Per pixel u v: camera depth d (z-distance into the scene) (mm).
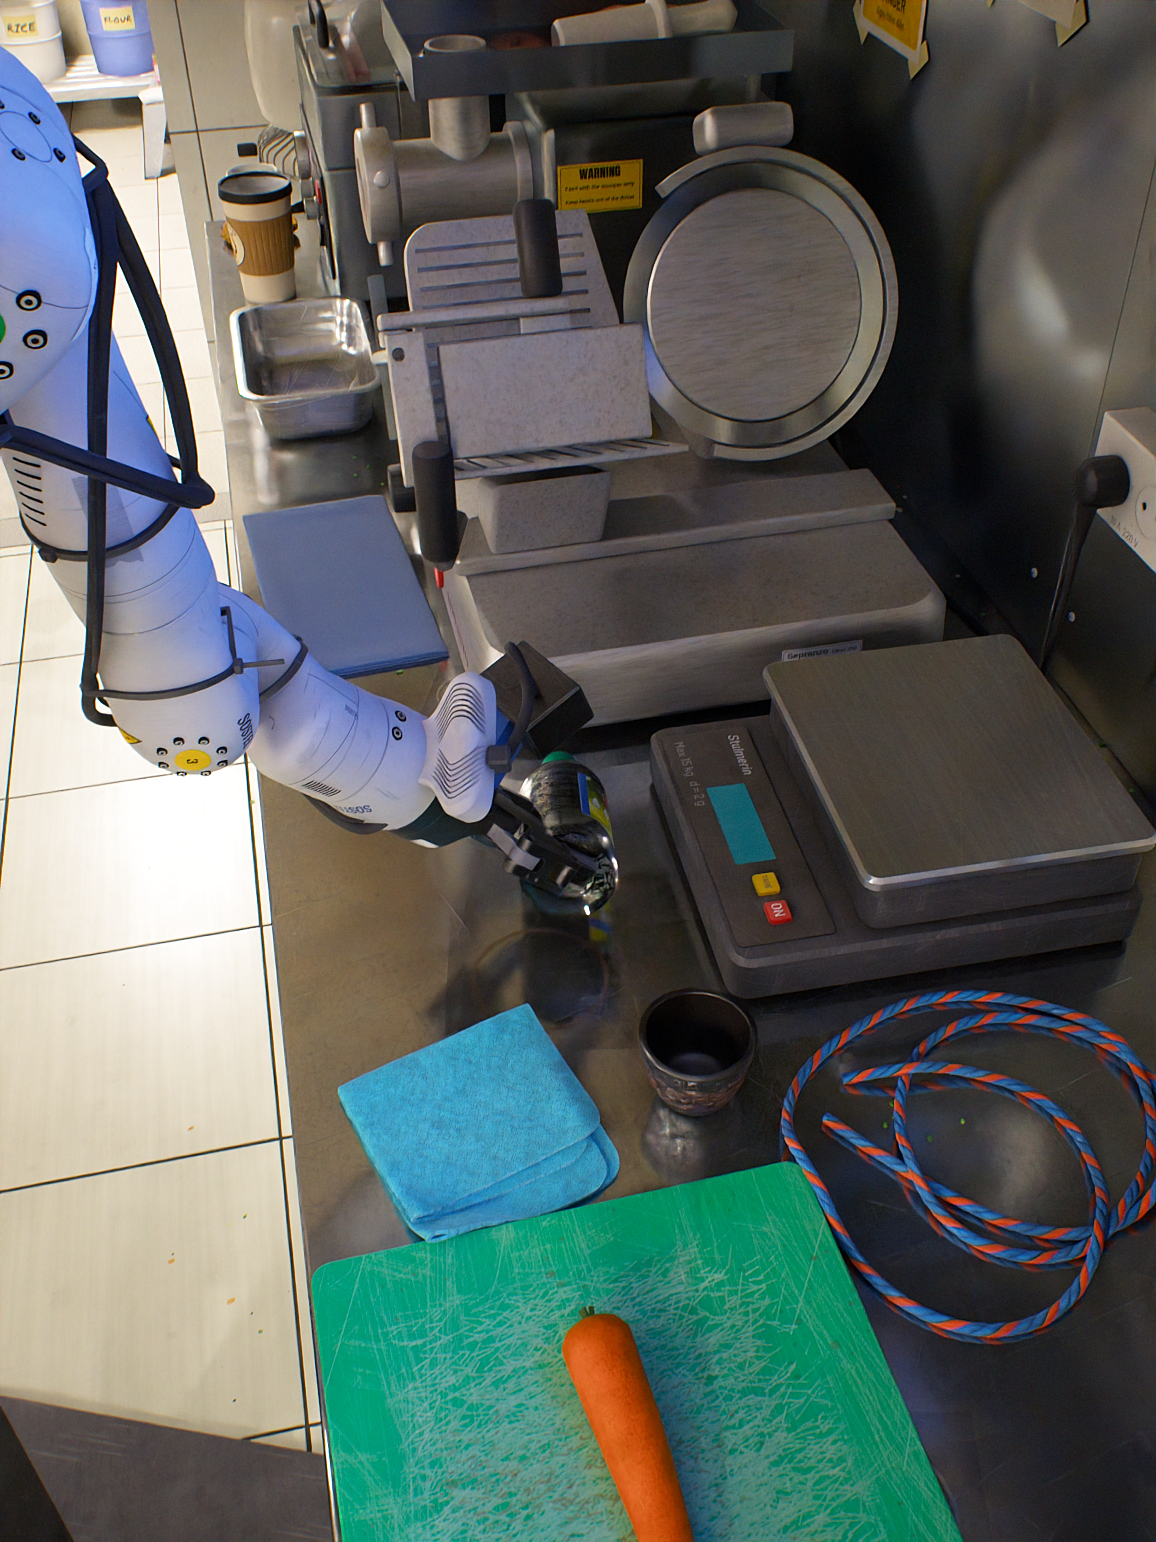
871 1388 797
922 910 1006
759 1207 884
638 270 1340
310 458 1625
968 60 1280
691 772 1142
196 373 3752
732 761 1151
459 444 1136
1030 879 1007
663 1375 804
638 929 1079
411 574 1440
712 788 1126
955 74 1307
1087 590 1223
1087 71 1106
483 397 1131
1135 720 1181
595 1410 765
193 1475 1623
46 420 611
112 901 2319
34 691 2738
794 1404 791
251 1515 1589
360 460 1620
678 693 1224
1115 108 1079
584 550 1288
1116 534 1167
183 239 4456
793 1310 833
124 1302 1796
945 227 1371
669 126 1526
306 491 1570
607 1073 980
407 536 1498
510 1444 776
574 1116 942
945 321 1401
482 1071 970
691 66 1484
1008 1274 864
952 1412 802
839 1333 822
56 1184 1925
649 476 1408
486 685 889
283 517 1520
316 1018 1019
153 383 3712
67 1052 2091
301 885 1118
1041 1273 865
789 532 1328
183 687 731
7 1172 1939
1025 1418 799
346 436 1663
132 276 561
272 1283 1813
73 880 2356
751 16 1588
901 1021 1010
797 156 1340
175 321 3999
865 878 978
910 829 1010
